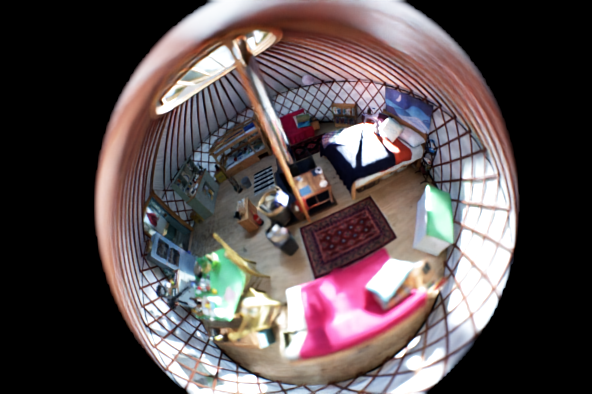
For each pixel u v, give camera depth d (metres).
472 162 0.760
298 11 0.153
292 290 1.553
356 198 2.497
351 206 2.423
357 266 1.501
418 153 2.060
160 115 0.771
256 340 1.128
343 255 1.985
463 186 1.072
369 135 2.490
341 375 0.858
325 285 1.485
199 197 3.038
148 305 0.625
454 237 1.209
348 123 3.916
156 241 1.479
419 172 2.364
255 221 2.710
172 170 2.586
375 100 2.837
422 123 1.797
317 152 3.631
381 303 1.002
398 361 0.616
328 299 1.375
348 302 1.290
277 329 1.529
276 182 3.367
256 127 3.455
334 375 0.883
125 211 0.474
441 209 1.332
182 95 1.014
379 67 1.348
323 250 2.123
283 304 1.663
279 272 2.096
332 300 1.353
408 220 1.932
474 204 0.783
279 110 4.477
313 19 0.318
